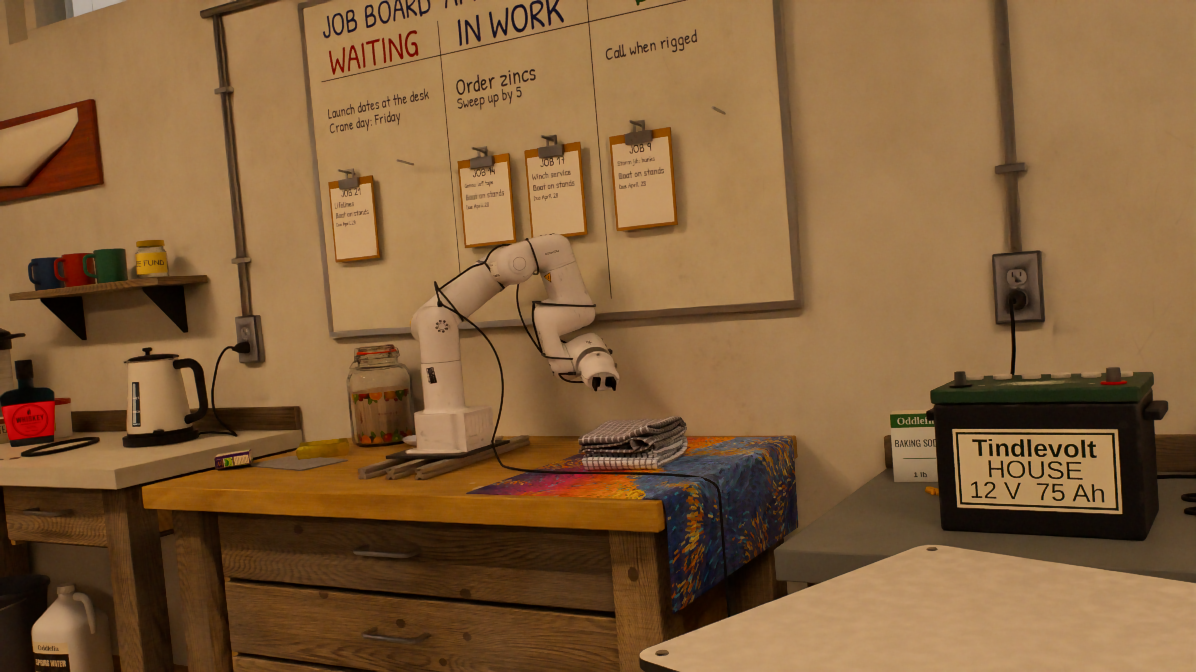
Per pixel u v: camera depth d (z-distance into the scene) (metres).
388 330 2.577
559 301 2.188
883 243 1.999
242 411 2.844
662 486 1.693
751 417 2.159
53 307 3.078
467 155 2.422
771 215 2.082
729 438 2.136
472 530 1.812
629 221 2.213
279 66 2.702
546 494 1.706
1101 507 1.399
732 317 2.160
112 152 3.045
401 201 2.526
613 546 1.665
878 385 2.027
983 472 1.476
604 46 2.228
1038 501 1.440
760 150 2.081
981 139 1.898
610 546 1.668
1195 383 1.768
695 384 2.214
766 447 1.977
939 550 1.136
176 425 2.691
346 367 2.681
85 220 3.130
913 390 1.995
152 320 3.024
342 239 2.600
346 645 1.980
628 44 2.200
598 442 1.880
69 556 3.311
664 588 1.651
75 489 2.451
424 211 2.496
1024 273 1.861
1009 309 1.879
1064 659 0.807
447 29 2.418
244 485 2.053
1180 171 1.751
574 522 1.648
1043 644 0.841
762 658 0.861
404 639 1.855
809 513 2.117
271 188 2.753
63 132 3.094
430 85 2.455
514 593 1.781
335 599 1.983
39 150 3.126
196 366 2.701
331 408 2.719
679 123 2.160
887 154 1.981
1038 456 1.435
